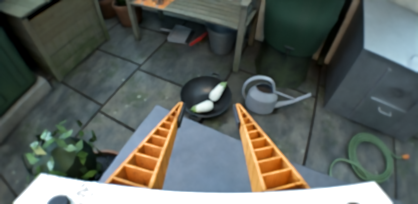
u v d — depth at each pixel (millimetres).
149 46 1954
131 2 1688
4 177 1071
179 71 1737
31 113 1427
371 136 1311
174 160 474
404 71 978
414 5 1091
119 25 2213
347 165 1208
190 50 1915
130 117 1439
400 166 1170
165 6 1619
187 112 1477
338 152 1271
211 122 1428
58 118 1410
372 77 1125
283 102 1398
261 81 1679
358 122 1423
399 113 1162
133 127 1388
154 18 2293
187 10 1580
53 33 1438
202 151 490
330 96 1428
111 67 1767
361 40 1099
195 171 458
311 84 1671
